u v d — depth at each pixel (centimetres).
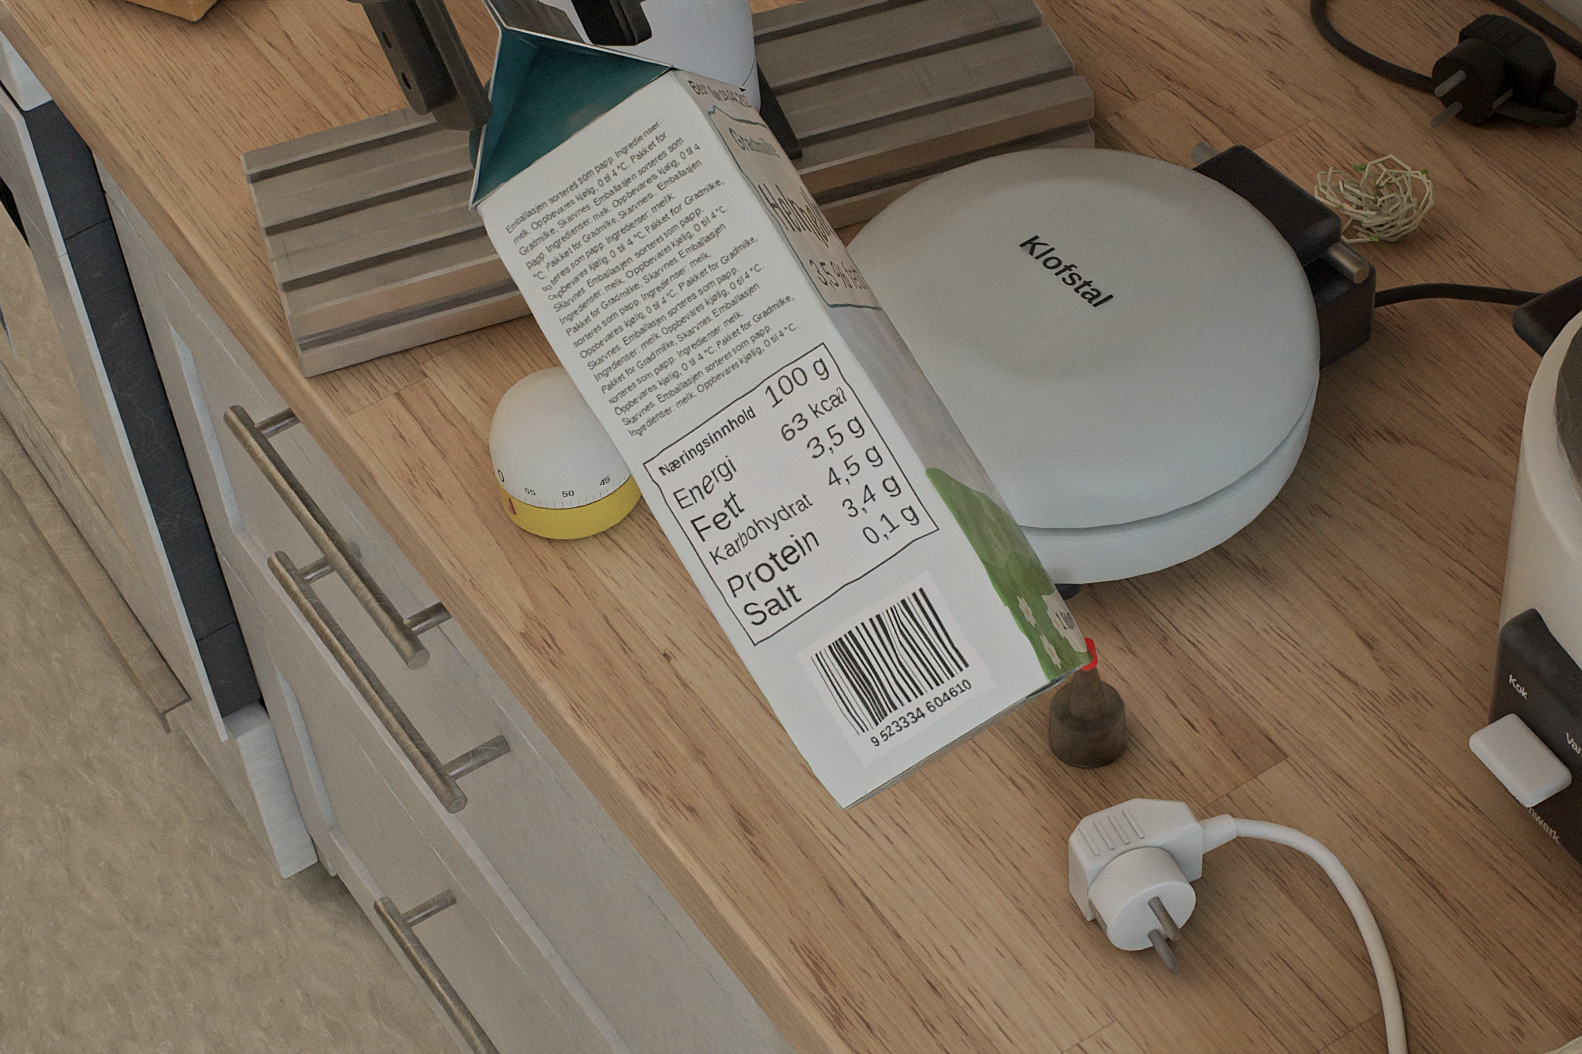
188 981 228.7
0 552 260.0
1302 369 124.6
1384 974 112.9
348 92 153.2
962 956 115.8
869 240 130.1
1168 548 124.1
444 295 138.6
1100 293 125.1
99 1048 225.2
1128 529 122.7
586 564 130.6
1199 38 150.7
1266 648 124.6
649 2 132.7
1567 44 147.7
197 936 231.4
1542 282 137.5
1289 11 151.6
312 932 230.9
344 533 164.4
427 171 142.3
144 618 220.7
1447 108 144.3
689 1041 153.1
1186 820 115.1
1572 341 111.8
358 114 151.9
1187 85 148.4
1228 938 115.4
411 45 80.8
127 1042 225.4
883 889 118.2
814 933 117.1
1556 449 109.5
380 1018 225.2
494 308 140.1
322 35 156.5
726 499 81.0
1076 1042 112.9
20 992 229.1
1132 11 152.5
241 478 187.5
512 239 82.3
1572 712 108.6
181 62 156.1
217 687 213.6
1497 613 124.8
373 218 140.4
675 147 80.9
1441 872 116.6
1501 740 111.2
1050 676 79.5
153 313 183.7
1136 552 123.7
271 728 217.3
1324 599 126.1
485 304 139.7
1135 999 113.9
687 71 81.9
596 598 129.3
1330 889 116.5
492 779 164.4
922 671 79.9
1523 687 110.9
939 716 79.9
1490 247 139.3
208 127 152.3
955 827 119.9
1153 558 124.3
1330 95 147.1
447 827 177.4
